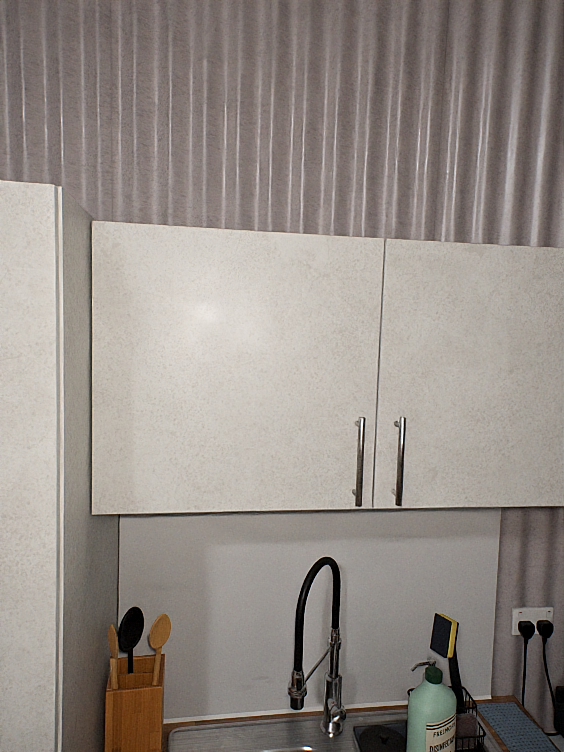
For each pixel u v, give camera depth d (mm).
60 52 1124
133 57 1146
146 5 1150
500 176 1308
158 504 919
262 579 1281
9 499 709
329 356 940
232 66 1186
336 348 940
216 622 1274
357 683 1342
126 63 1154
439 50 1241
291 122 1222
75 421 794
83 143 1161
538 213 1319
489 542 1361
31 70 1124
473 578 1364
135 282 880
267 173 1212
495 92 1270
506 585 1408
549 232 1335
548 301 991
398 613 1342
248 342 916
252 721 1280
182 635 1264
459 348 974
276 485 947
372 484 974
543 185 1311
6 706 733
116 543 1200
